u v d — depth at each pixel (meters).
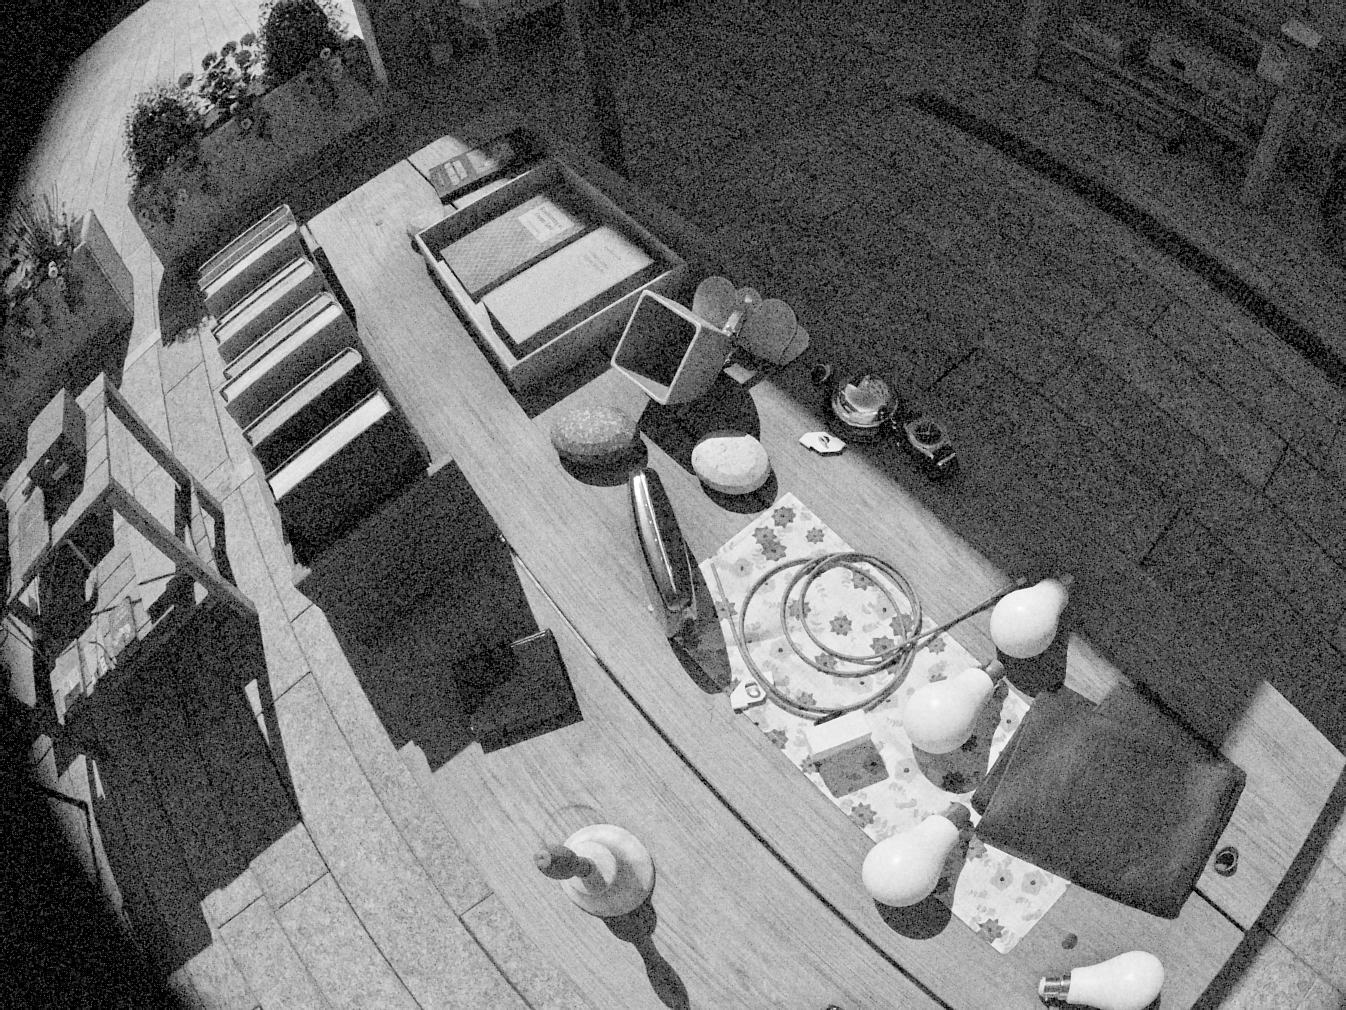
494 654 0.612
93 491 0.938
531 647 0.617
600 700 0.615
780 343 0.785
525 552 0.696
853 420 0.744
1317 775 0.524
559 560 0.691
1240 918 0.459
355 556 0.568
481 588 0.675
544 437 0.771
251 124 2.100
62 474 0.935
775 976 0.479
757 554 0.690
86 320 1.901
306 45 2.085
